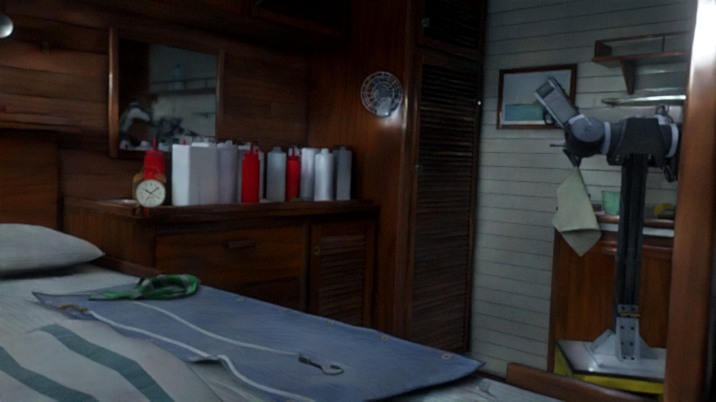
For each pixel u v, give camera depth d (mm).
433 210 2917
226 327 1301
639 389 1852
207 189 2223
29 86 2133
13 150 2091
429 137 2865
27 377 615
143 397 566
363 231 2757
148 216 1960
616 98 2626
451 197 3036
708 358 872
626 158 1959
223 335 1246
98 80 2310
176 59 2533
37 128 2013
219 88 2688
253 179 2355
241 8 2435
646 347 1977
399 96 2682
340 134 2983
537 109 2991
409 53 2713
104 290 1550
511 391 1034
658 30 2647
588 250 2378
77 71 2250
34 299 1518
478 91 3136
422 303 2916
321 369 1055
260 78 2882
